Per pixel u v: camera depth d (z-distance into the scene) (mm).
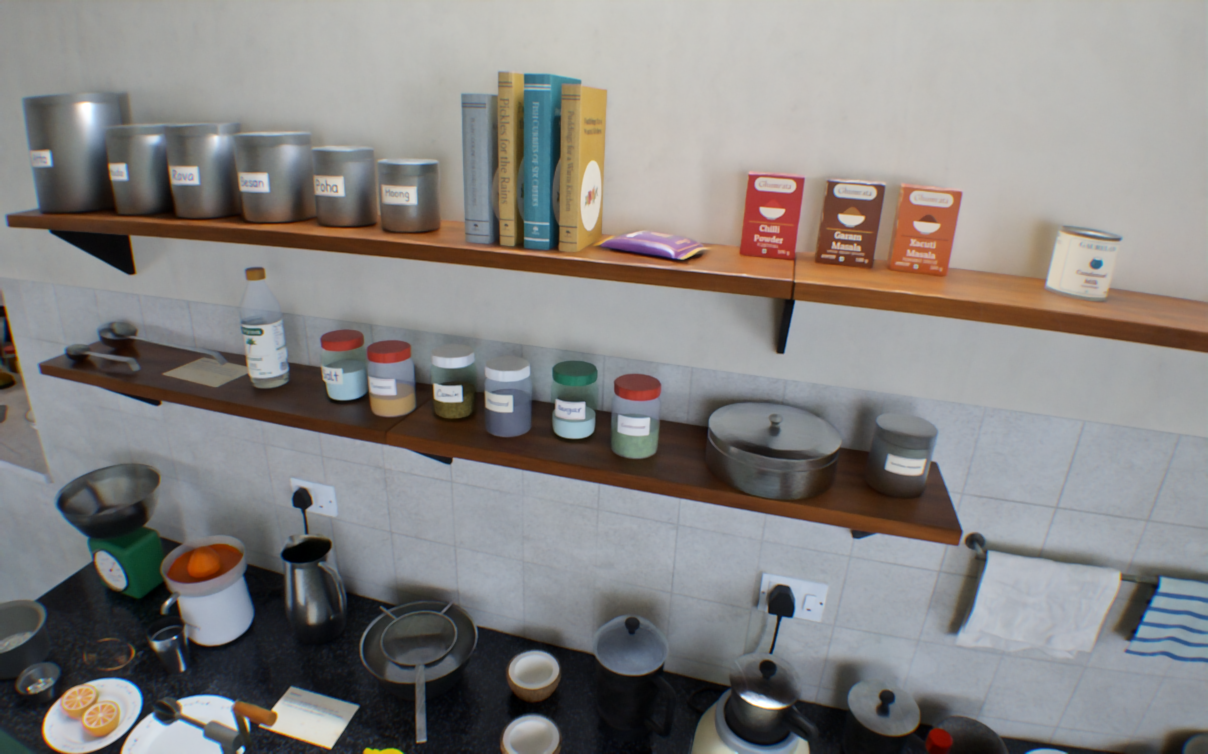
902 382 995
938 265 854
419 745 1117
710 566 1198
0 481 1777
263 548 1511
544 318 1116
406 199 953
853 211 859
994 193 872
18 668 1132
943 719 1097
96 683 1141
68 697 1078
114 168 1055
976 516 1034
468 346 1092
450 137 1051
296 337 1270
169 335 1364
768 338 1026
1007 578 993
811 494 904
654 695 1125
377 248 927
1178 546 958
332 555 1318
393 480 1328
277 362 1161
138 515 1320
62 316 1446
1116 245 758
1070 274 784
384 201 963
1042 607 998
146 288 1338
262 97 1114
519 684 1198
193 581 1251
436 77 1023
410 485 1320
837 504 894
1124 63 772
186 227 1006
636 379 987
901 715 1039
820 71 880
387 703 1197
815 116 902
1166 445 915
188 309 1324
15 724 1036
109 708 1071
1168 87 765
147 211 1086
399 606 1319
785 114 911
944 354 964
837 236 875
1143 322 700
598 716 1195
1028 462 983
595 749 1131
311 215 1060
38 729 1038
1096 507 976
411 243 910
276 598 1438
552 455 988
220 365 1260
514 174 884
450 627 1280
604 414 1130
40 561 1857
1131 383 902
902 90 861
